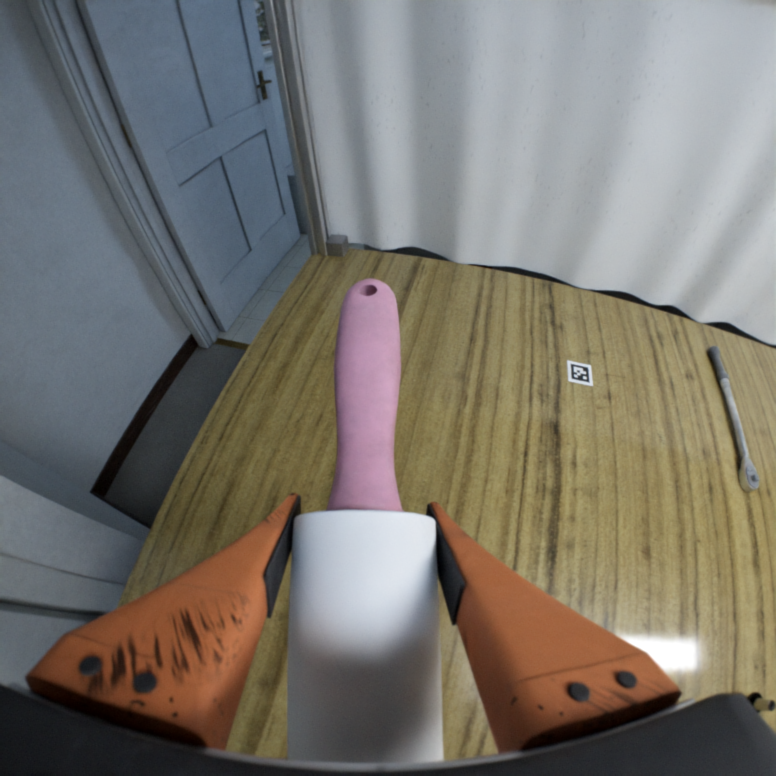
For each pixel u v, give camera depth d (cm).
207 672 5.0
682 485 44.2
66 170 77.8
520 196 59.1
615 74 36.1
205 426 52.4
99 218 96.9
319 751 7.1
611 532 41.5
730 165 39.0
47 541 41.7
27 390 85.3
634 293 67.8
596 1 28.8
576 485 45.7
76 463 109.2
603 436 49.7
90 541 50.9
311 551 10.2
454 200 62.2
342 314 16.8
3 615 32.8
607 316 64.3
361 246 212.3
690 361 57.7
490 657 6.5
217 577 7.9
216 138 123.4
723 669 28.8
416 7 36.7
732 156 37.7
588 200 54.3
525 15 33.7
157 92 88.3
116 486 126.8
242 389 56.2
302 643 9.0
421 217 70.0
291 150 56.1
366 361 14.9
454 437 50.6
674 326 63.0
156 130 94.4
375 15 38.1
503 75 41.9
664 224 53.2
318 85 49.5
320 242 73.1
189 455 49.5
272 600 8.9
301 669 8.6
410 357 58.9
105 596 53.0
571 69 38.3
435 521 12.9
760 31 21.9
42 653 38.9
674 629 33.2
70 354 100.2
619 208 52.9
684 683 29.0
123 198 97.6
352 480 12.4
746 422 49.4
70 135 73.9
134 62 74.3
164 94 91.4
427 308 65.4
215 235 146.7
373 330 15.7
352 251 76.6
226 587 7.5
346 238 74.0
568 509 43.8
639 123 40.1
